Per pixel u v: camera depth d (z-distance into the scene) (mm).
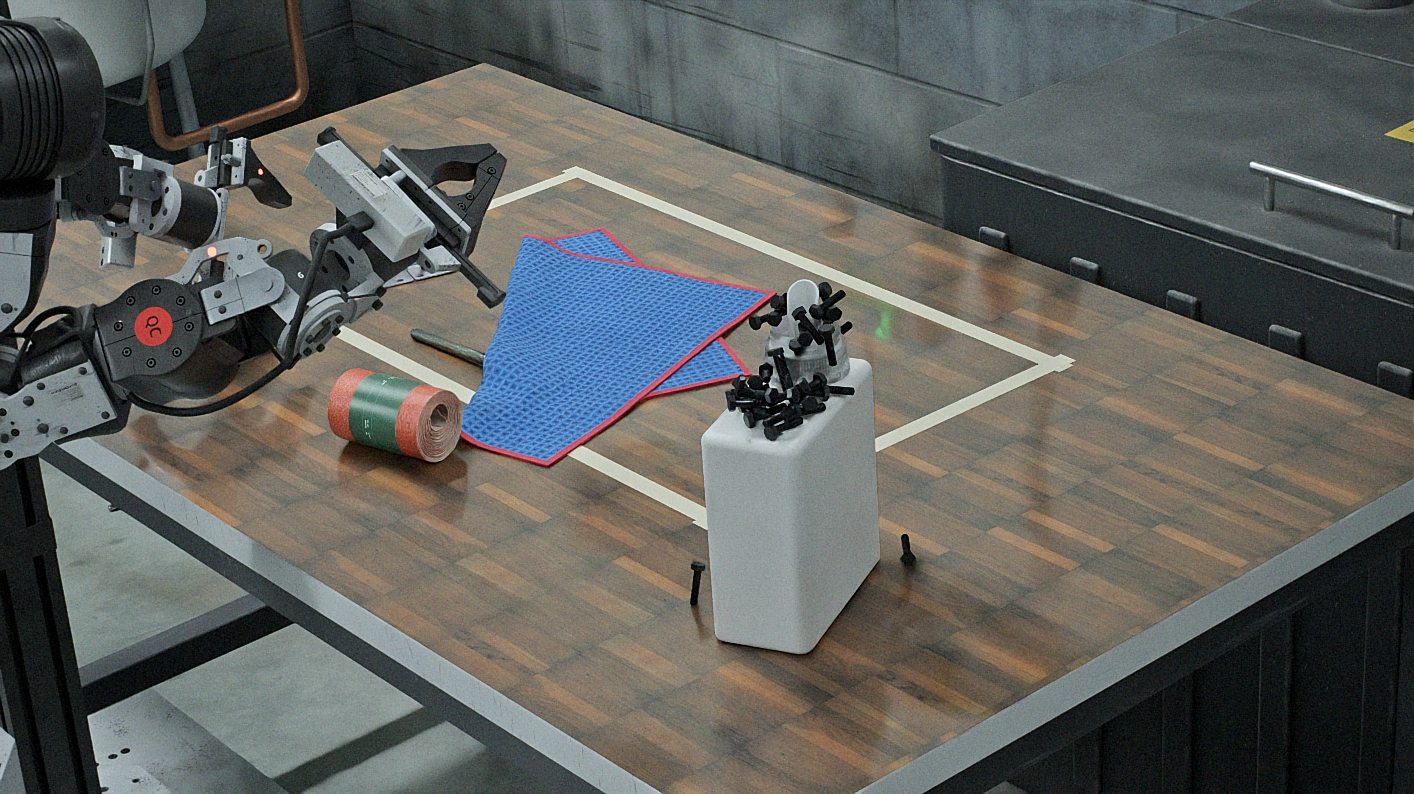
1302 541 2098
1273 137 2794
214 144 2530
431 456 2290
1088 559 2093
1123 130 2836
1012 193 2794
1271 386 2327
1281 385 2328
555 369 2423
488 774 3199
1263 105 2874
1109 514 2152
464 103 3055
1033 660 1972
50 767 2151
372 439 2300
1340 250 2540
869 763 1870
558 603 2084
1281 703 2744
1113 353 2402
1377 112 2837
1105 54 3687
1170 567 2074
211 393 1929
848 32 4044
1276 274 2572
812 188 2775
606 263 2630
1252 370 2356
